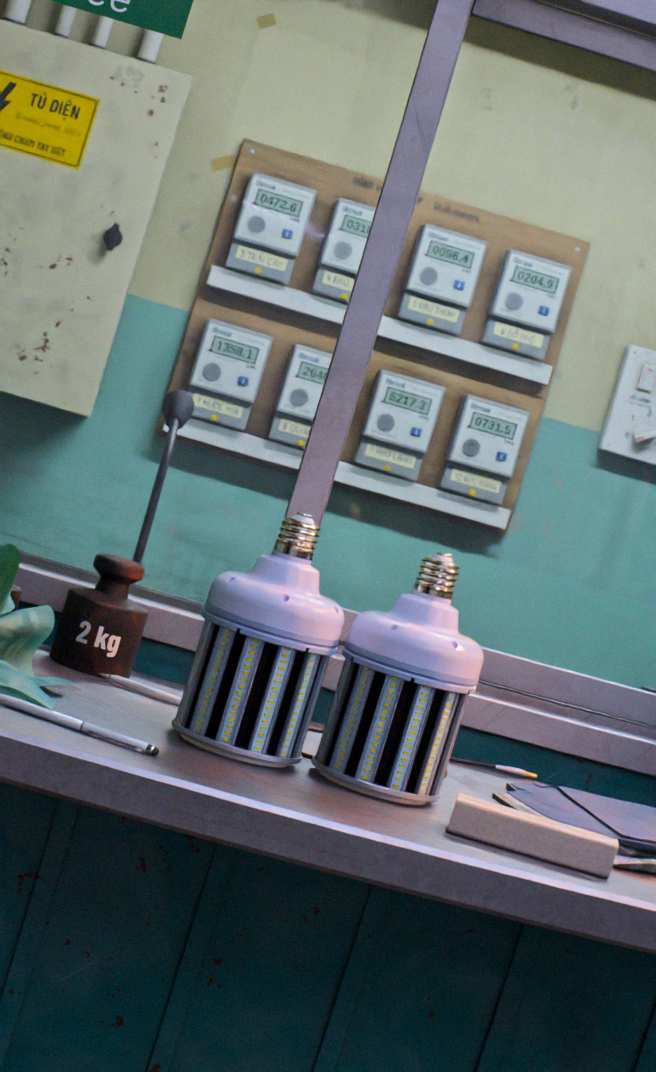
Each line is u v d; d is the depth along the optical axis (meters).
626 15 1.914
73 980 1.833
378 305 1.887
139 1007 1.835
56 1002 1.831
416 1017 1.849
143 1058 1.832
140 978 1.837
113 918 1.839
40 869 1.834
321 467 1.876
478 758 1.866
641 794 1.873
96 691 1.657
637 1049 1.859
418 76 1.901
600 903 1.393
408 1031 1.848
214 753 1.526
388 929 1.853
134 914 1.840
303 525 1.563
